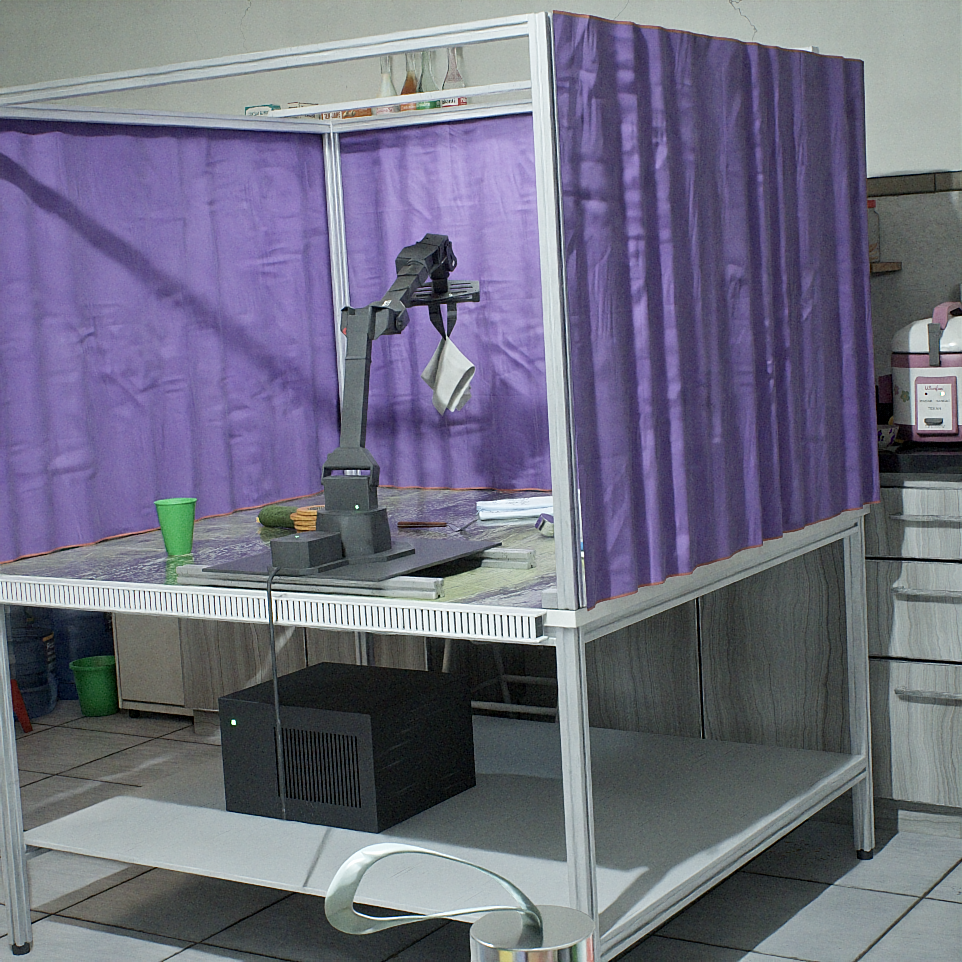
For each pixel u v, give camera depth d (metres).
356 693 3.665
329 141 4.436
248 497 4.266
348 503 3.218
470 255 4.327
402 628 2.956
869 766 3.889
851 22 4.453
